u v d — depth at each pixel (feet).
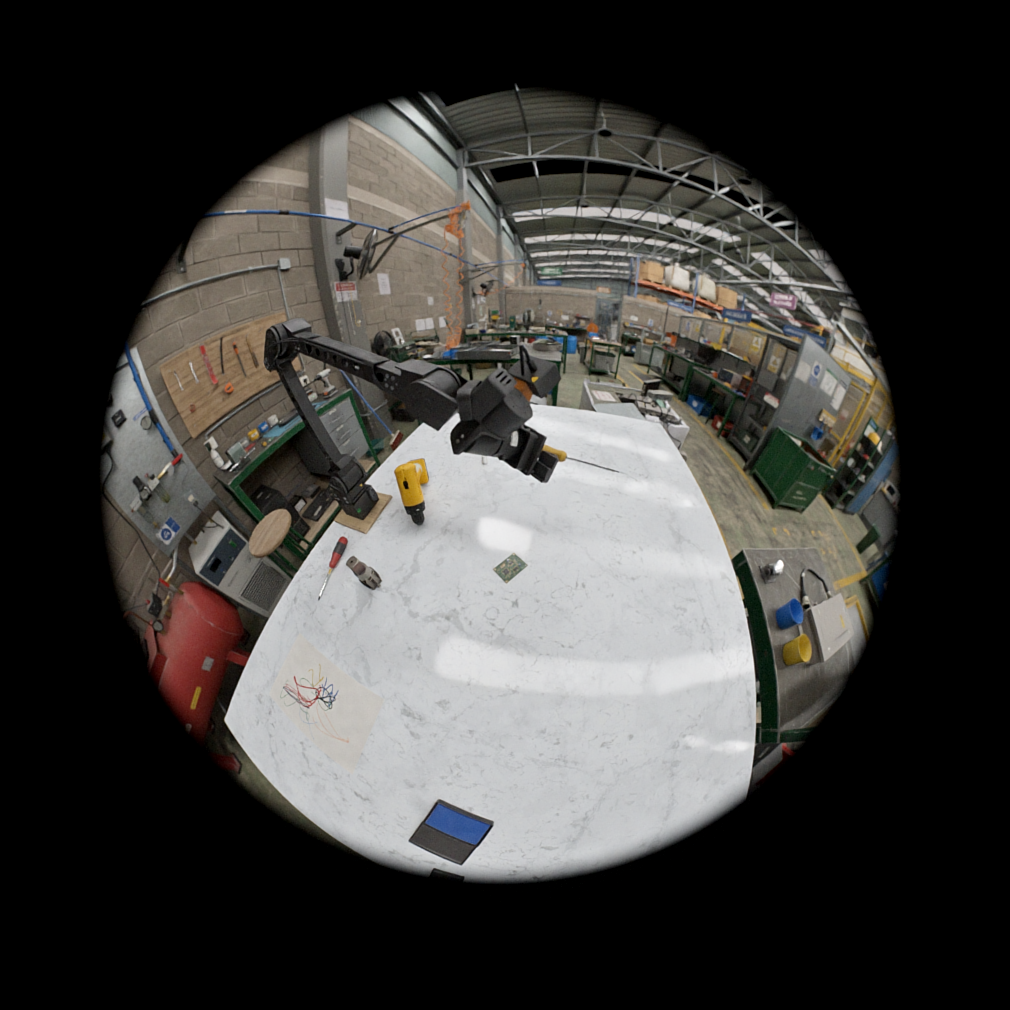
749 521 4.291
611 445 2.857
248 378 2.913
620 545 1.717
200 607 1.133
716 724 0.462
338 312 4.578
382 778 0.446
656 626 1.162
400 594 1.478
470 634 1.272
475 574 1.615
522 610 1.391
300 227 1.993
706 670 0.800
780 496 4.079
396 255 6.231
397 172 3.024
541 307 22.523
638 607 1.299
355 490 1.871
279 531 2.451
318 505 4.858
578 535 1.833
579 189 9.978
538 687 0.990
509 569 1.628
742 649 0.784
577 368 15.959
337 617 1.276
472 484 2.372
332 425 4.496
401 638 1.225
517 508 2.098
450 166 5.012
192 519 1.512
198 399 1.734
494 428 0.867
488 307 19.630
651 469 2.449
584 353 16.226
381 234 4.846
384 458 7.341
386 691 0.929
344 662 1.026
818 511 3.633
